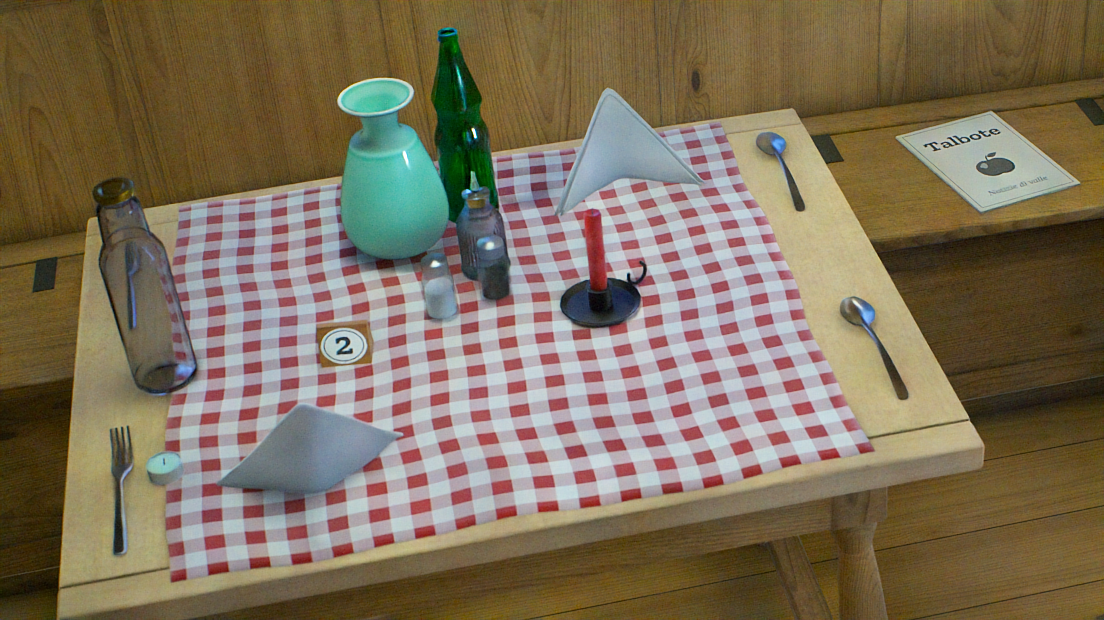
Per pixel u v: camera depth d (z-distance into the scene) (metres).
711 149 2.413
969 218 2.835
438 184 2.166
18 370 2.550
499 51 2.863
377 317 2.117
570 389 2.005
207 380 2.025
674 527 1.992
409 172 2.118
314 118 2.847
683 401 1.986
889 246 2.804
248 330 2.101
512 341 2.077
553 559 1.973
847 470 1.896
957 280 2.938
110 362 2.057
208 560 1.791
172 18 2.669
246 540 1.814
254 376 2.030
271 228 2.275
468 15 2.808
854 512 2.052
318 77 2.803
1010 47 3.125
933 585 2.852
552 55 2.895
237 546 1.807
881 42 3.042
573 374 2.026
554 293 2.152
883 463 1.904
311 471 1.850
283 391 2.008
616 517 1.846
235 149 2.842
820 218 2.277
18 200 2.786
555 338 2.080
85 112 2.725
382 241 2.146
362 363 2.046
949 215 2.842
